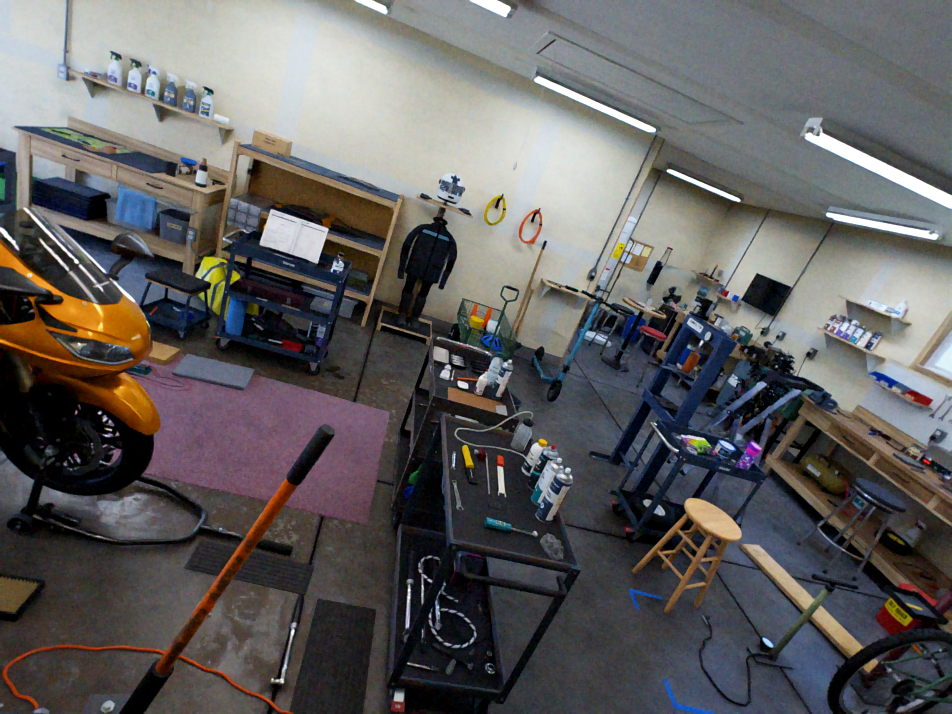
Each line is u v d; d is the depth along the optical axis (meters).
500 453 2.156
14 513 2.013
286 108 4.709
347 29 4.499
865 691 2.835
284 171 4.922
